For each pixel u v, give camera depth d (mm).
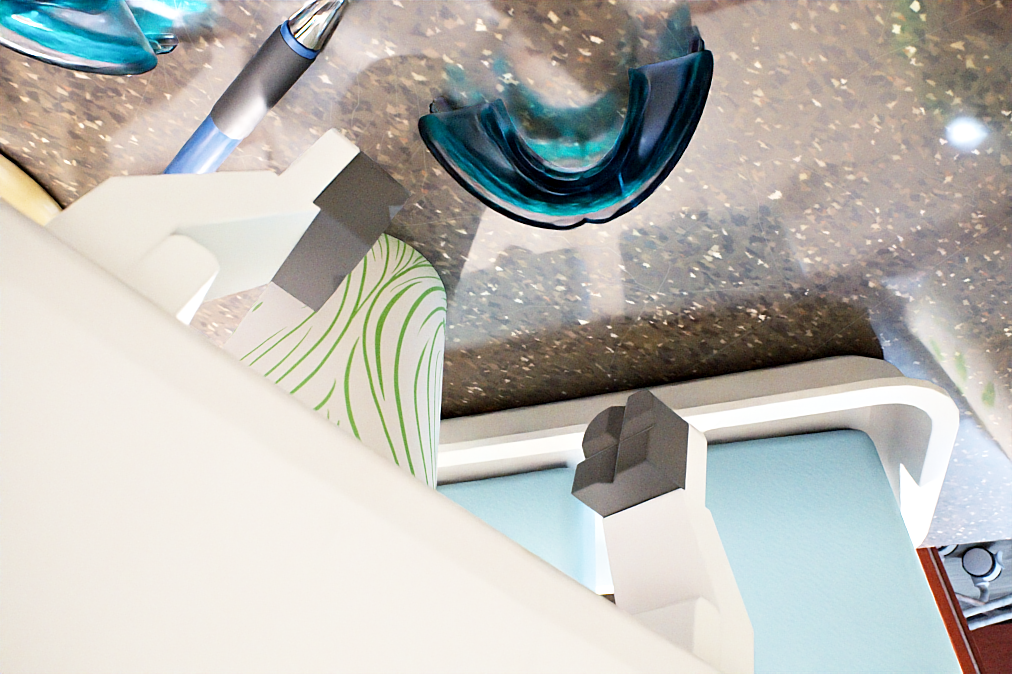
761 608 192
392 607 51
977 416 231
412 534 55
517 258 192
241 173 73
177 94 159
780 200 172
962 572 2208
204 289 64
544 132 162
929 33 138
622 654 65
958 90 146
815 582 193
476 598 56
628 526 107
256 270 84
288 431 53
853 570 193
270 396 54
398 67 152
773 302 198
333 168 83
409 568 54
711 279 193
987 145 156
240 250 76
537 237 186
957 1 133
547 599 62
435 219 183
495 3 140
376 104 159
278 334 146
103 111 164
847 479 215
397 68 152
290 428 53
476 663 53
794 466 224
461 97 157
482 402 242
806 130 157
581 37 144
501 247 189
